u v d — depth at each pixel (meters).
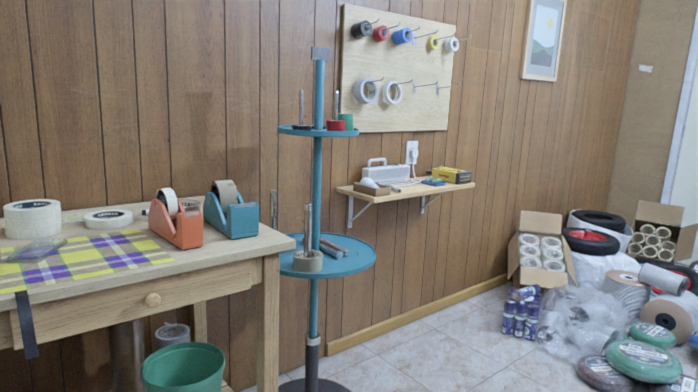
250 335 1.869
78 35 1.297
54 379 1.426
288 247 1.166
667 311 2.397
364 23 1.834
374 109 2.046
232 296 1.780
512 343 2.357
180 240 1.058
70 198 1.361
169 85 1.481
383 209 2.232
